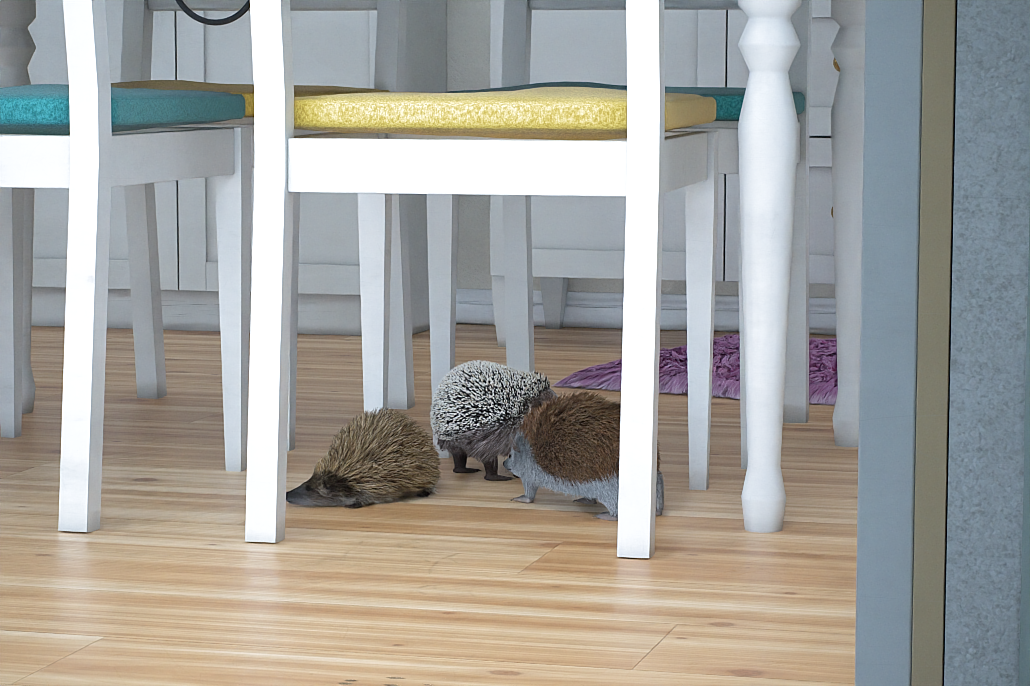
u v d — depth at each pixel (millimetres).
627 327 2774
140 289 4048
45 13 5081
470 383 3268
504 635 2403
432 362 3465
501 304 4815
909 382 1605
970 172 1581
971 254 1585
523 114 2830
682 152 2976
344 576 2676
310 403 4028
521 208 3846
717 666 2281
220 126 3518
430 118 2851
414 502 3126
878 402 1611
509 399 3290
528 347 3889
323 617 2479
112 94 2992
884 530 1618
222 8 3960
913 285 1598
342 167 2849
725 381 4130
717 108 3342
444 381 3299
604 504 3003
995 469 1595
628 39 2754
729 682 2223
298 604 2538
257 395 2858
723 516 3035
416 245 5042
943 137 1583
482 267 5231
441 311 3454
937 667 1616
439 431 3290
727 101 3338
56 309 5179
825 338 4994
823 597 2577
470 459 3465
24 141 2944
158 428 3751
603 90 2886
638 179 2773
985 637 1607
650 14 2744
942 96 1580
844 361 3576
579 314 5180
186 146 3163
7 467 3388
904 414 1608
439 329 3458
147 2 3997
